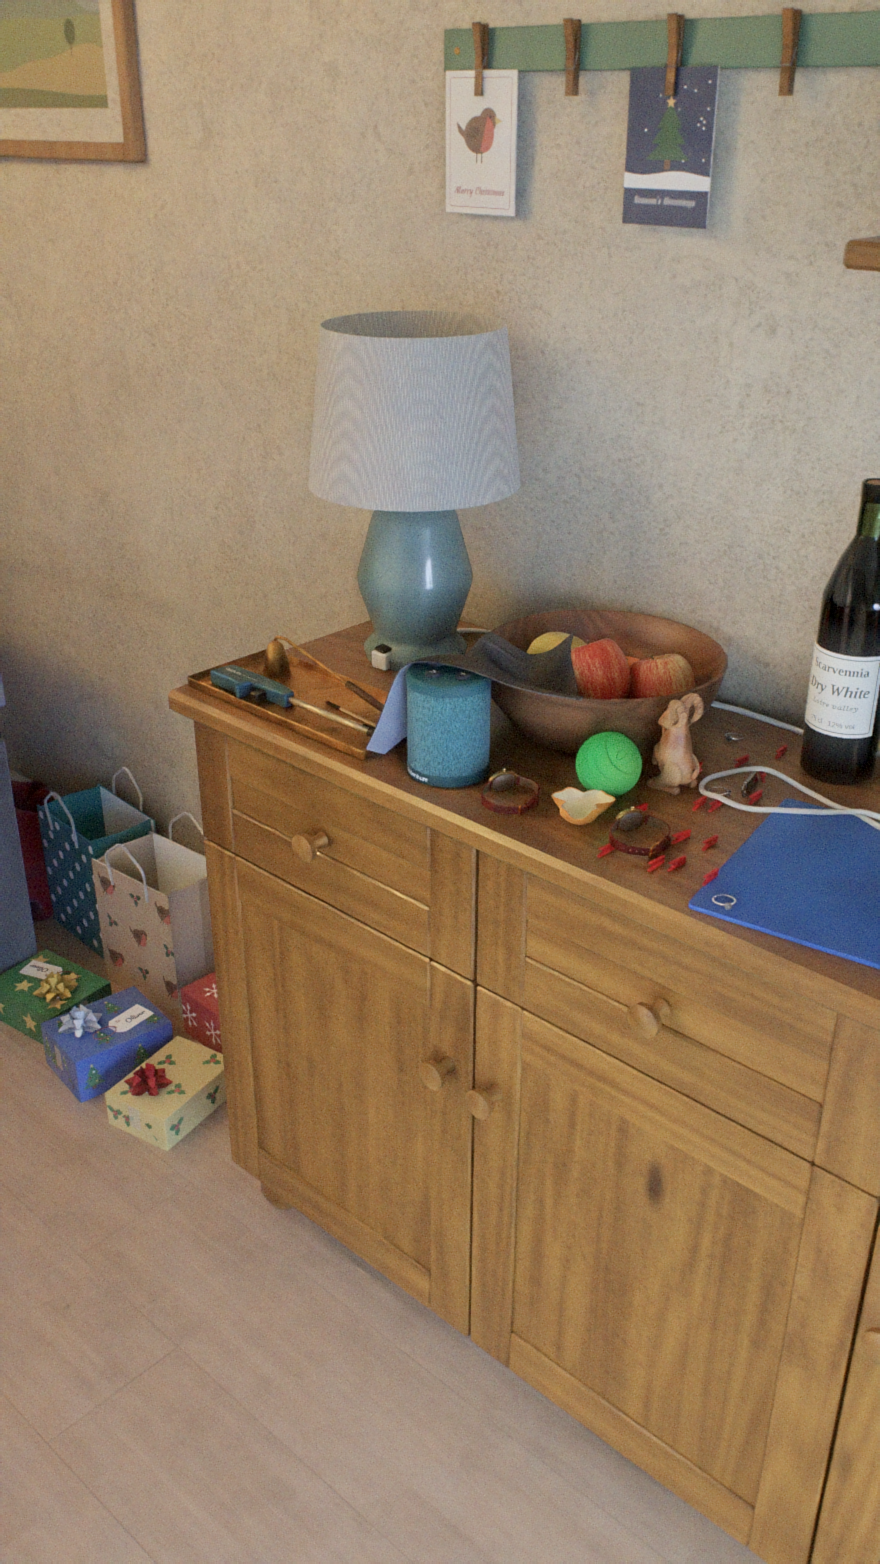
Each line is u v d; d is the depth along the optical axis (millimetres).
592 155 1466
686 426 1496
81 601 2514
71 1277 1831
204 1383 1679
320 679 1619
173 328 2062
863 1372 1204
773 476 1442
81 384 2282
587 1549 1484
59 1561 1473
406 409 1452
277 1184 1848
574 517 1647
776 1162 1194
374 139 1668
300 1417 1635
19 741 2880
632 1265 1387
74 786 2774
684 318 1454
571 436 1610
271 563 2085
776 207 1342
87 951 2532
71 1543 1492
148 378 2147
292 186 1791
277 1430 1619
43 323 2301
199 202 1928
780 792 1357
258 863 1616
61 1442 1605
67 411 2338
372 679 1623
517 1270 1531
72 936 2578
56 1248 1877
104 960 2506
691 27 1327
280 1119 1793
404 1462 1581
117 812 2567
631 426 1546
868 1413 1217
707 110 1336
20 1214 1935
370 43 1624
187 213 1954
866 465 1366
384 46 1611
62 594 2554
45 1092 2173
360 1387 1674
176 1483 1557
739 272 1392
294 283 1849
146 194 2003
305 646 1721
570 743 1408
